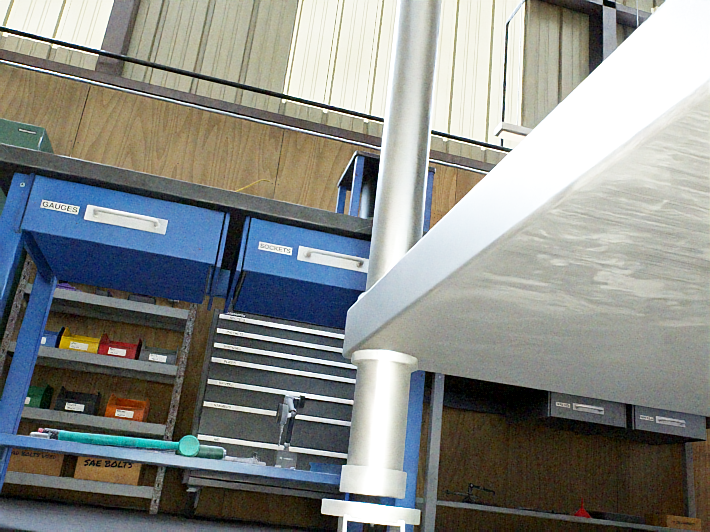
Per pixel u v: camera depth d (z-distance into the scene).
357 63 4.969
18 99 4.035
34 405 3.275
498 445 4.167
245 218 1.723
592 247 0.271
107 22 4.549
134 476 3.299
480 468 4.095
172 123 4.240
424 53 0.582
